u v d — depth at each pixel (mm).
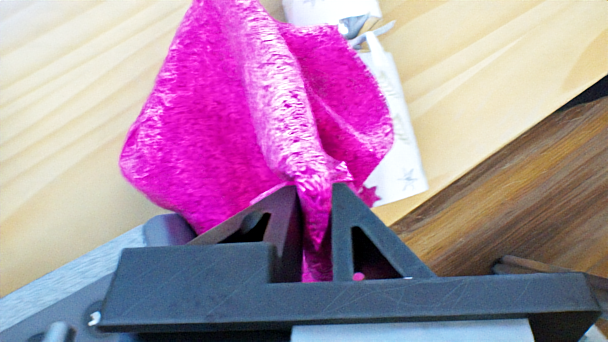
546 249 908
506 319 75
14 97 269
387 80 237
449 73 292
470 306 75
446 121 289
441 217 896
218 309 79
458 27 295
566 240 913
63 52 273
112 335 193
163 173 233
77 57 274
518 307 74
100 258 199
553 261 907
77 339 192
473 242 897
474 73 293
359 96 222
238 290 81
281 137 138
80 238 266
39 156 267
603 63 301
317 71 229
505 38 297
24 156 267
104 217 268
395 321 76
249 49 180
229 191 250
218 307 79
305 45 225
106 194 269
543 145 925
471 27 295
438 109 289
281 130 140
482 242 898
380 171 229
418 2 294
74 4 276
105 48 276
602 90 697
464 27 295
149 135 233
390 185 229
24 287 202
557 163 924
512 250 902
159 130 235
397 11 292
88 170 269
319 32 220
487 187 908
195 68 239
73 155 269
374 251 117
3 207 264
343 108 228
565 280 76
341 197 127
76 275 197
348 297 78
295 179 131
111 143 271
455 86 291
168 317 79
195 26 230
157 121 236
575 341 82
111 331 81
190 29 231
